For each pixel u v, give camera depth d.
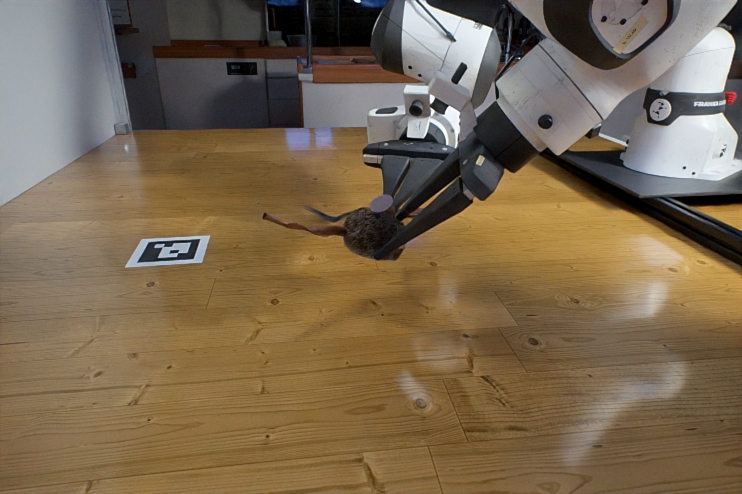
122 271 0.645
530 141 0.455
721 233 0.697
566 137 0.443
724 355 0.492
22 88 0.946
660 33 0.372
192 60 3.816
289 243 0.729
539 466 0.367
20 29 0.952
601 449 0.383
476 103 0.744
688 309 0.569
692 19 0.389
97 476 0.358
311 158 1.178
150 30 3.721
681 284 0.623
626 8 0.349
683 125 0.891
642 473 0.363
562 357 0.486
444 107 0.475
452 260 0.680
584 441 0.390
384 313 0.556
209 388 0.442
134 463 0.368
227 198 0.910
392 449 0.380
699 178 0.905
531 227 0.791
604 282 0.626
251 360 0.478
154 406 0.422
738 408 0.425
